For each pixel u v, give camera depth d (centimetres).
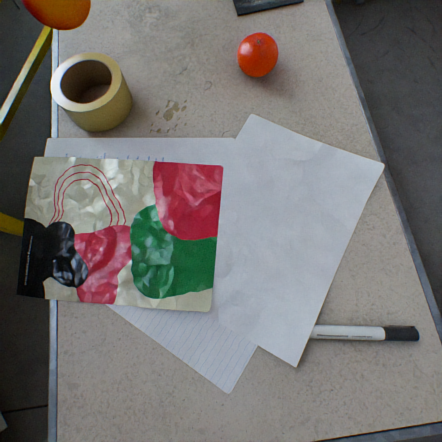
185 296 36.4
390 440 31.8
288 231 38.4
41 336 109.5
